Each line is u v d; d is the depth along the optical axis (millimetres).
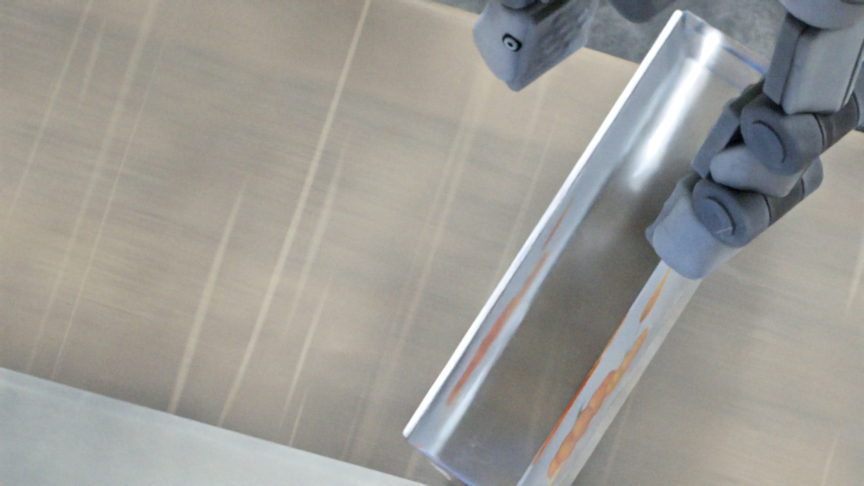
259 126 507
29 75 508
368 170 505
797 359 501
